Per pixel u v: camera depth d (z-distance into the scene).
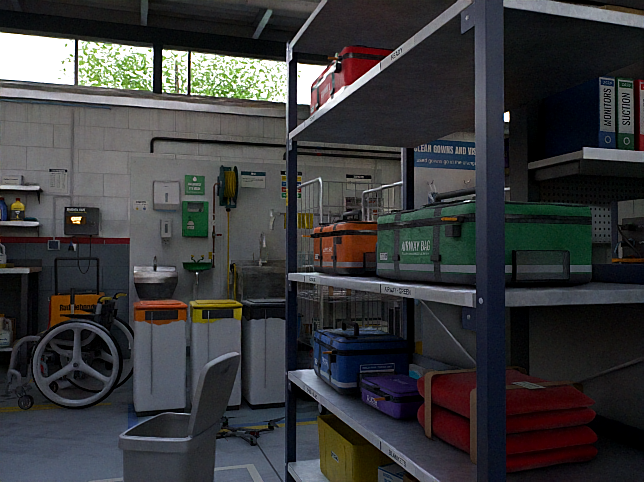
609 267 1.553
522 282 1.271
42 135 5.538
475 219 1.238
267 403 3.858
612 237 1.704
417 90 1.741
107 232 5.692
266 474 2.696
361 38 2.351
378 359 2.029
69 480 2.616
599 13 1.231
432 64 1.506
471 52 1.417
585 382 1.690
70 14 5.697
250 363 3.845
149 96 5.842
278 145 6.180
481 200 1.107
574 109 1.846
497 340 1.089
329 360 2.047
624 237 1.595
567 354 1.761
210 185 5.999
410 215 1.493
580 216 1.323
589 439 1.344
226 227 6.038
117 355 3.847
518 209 1.269
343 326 2.270
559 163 1.822
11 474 2.686
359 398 1.985
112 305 4.195
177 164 5.905
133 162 5.777
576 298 1.196
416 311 4.036
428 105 1.913
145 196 5.803
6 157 5.440
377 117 2.079
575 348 1.730
